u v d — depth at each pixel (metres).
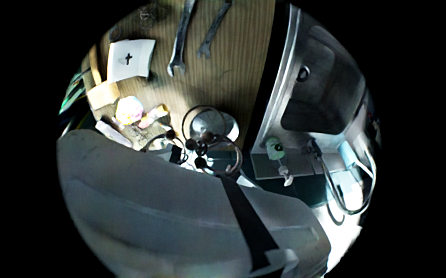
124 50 0.184
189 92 0.333
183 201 0.052
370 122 0.364
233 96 0.350
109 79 0.207
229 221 0.053
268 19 0.184
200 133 0.433
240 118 0.409
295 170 0.474
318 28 0.164
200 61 0.271
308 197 0.415
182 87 0.319
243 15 0.182
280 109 0.359
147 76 0.270
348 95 0.360
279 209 0.080
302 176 0.476
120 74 0.224
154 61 0.254
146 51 0.228
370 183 0.431
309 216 0.088
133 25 0.161
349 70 0.296
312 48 0.361
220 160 0.505
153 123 0.400
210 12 0.176
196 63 0.274
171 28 0.197
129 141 0.443
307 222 0.078
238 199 0.060
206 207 0.055
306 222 0.077
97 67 0.197
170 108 0.365
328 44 0.275
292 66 0.256
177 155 0.107
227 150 0.525
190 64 0.274
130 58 0.232
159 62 0.259
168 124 0.409
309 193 0.426
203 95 0.343
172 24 0.190
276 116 0.379
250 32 0.217
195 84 0.317
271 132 0.430
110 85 0.247
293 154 0.528
